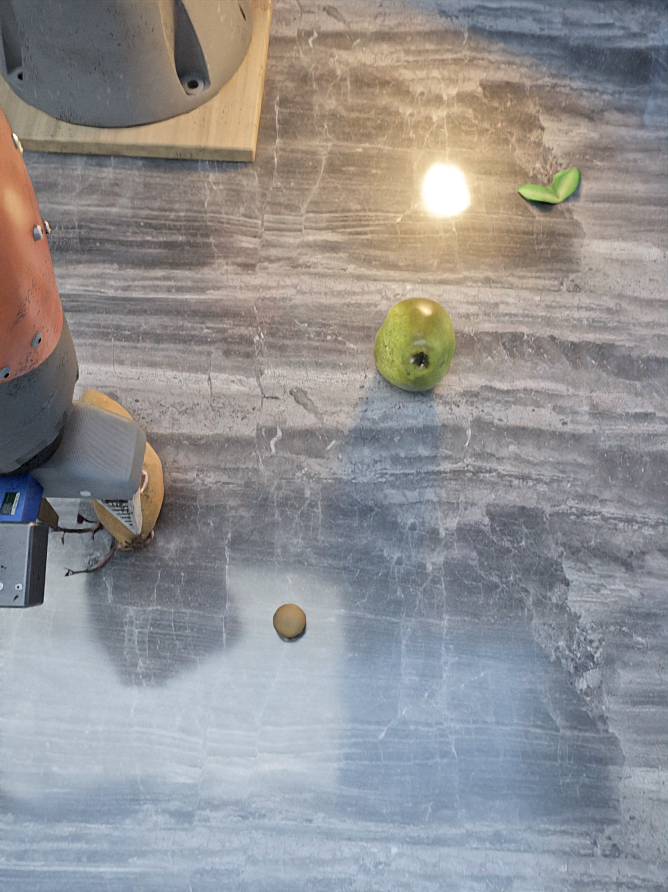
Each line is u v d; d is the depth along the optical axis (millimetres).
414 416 631
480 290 676
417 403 635
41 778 529
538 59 777
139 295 671
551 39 787
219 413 631
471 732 542
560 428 628
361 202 710
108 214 702
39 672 555
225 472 612
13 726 541
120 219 701
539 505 604
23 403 323
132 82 684
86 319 662
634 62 776
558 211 708
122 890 505
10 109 723
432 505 603
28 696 549
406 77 766
